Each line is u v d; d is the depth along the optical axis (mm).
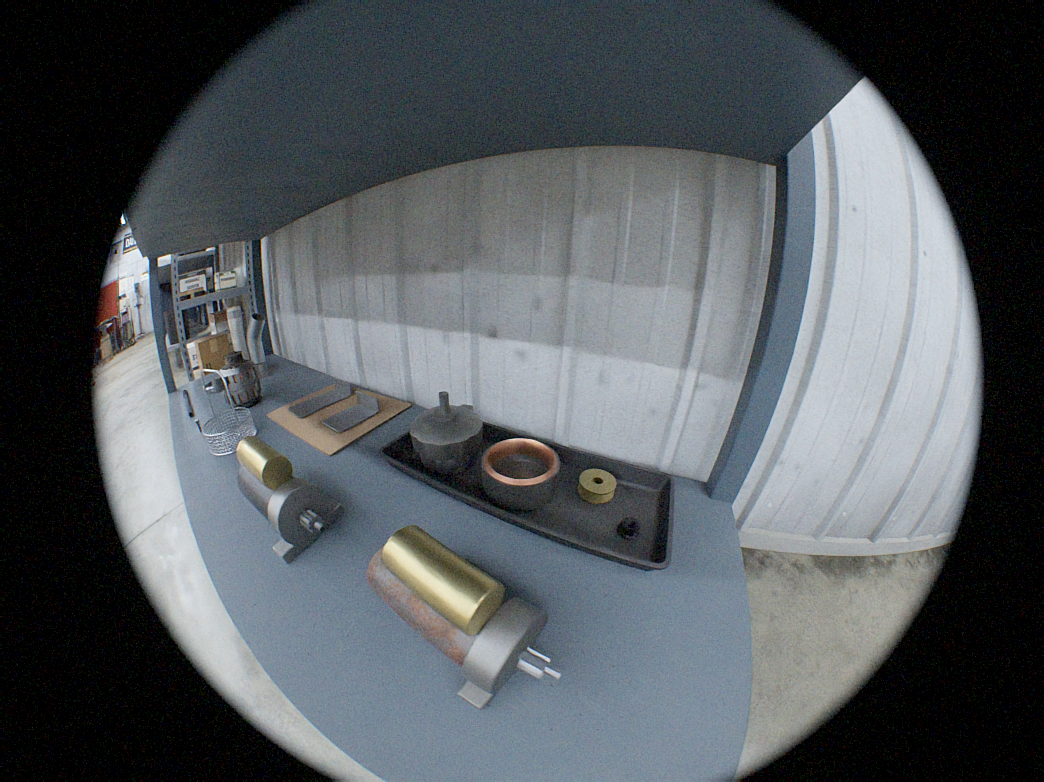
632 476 471
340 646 182
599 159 402
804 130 157
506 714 153
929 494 240
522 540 359
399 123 278
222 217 414
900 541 292
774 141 210
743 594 257
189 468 320
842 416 361
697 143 289
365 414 621
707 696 148
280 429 529
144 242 213
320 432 536
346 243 666
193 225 353
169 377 562
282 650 145
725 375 442
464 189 509
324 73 129
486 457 439
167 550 223
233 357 543
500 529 374
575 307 492
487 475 407
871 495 351
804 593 349
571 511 413
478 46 148
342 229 653
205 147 125
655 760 93
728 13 58
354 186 515
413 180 543
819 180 262
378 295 695
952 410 183
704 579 290
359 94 188
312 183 430
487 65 179
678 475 536
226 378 519
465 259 542
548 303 527
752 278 373
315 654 161
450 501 416
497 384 632
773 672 222
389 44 121
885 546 320
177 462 316
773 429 431
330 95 171
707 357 446
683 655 201
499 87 220
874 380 312
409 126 292
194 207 266
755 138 223
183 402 537
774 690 187
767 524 484
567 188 440
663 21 94
